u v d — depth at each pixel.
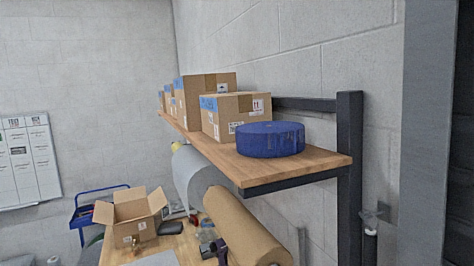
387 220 0.546
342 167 0.569
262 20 0.939
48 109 2.318
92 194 2.533
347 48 0.592
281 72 0.864
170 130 2.720
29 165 2.303
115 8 2.403
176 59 2.652
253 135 0.593
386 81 0.512
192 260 1.529
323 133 0.705
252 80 1.080
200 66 1.848
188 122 1.011
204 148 0.731
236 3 1.134
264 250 0.660
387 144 0.527
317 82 0.702
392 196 0.531
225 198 0.971
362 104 0.560
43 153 2.331
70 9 2.283
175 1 2.407
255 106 0.799
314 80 0.713
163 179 2.758
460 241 0.400
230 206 0.906
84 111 2.419
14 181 2.281
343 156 0.564
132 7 2.452
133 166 2.635
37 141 2.303
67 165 2.426
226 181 1.220
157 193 2.024
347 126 0.560
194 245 1.671
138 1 2.463
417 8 0.359
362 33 0.550
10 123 2.219
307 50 0.725
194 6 1.797
